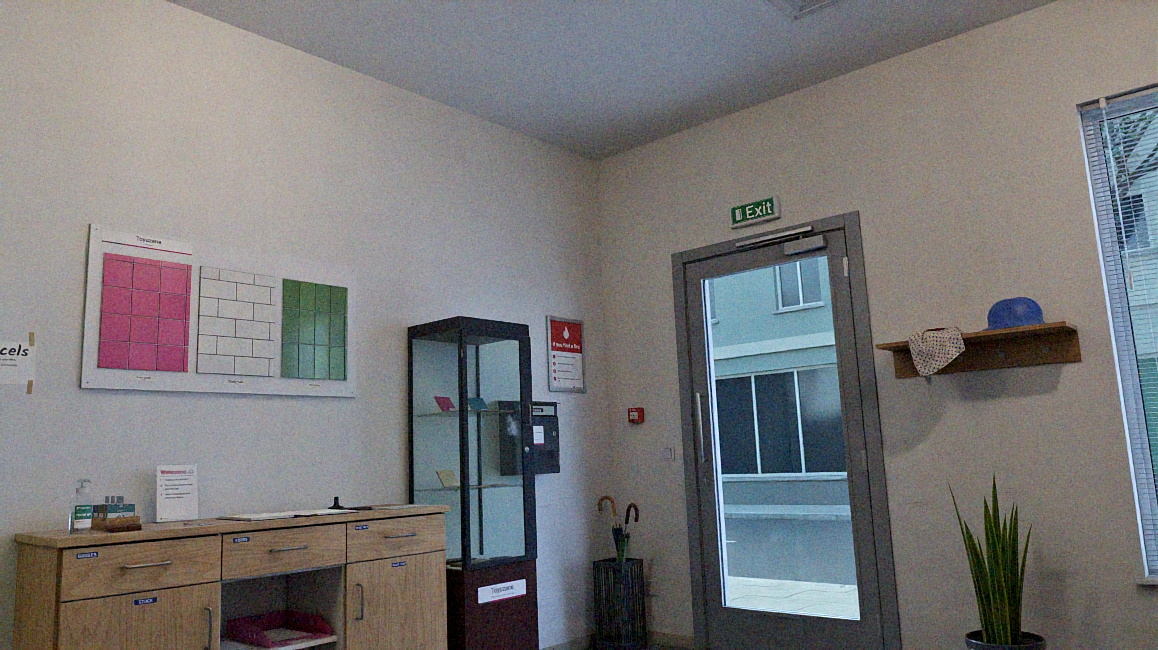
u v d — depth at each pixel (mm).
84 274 2995
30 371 2820
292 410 3548
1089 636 3332
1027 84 3698
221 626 3163
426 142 4342
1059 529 3444
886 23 3799
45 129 2962
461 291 4381
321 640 3056
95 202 3058
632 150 5240
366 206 3993
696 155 4900
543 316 4839
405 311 4082
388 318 3999
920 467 3856
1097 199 3554
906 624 3827
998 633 3235
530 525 3932
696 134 4915
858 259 4144
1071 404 3461
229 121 3513
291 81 3772
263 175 3600
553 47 3907
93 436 2942
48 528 2794
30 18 2972
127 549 2556
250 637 3022
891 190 4079
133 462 3032
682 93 4466
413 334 4022
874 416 4011
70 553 2436
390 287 4034
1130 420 3394
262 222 3565
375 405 3872
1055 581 3435
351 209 3925
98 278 3013
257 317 3458
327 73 3929
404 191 4184
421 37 3762
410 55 3925
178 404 3186
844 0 3567
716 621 4504
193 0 3379
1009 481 3593
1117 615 3275
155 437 3104
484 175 4634
